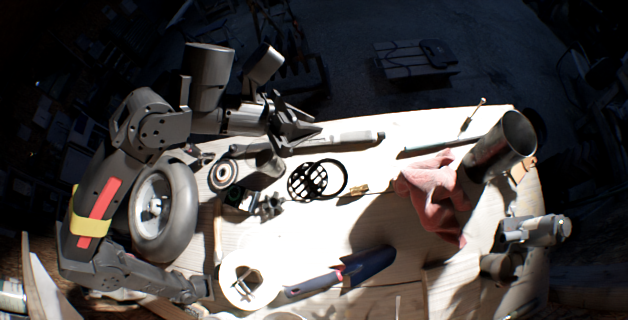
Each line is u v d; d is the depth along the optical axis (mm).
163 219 557
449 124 483
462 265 322
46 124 1489
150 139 169
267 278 414
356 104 1600
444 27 1697
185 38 2262
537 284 232
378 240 434
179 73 188
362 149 527
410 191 387
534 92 1135
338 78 1748
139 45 3149
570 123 866
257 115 256
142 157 182
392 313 357
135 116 150
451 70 1317
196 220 547
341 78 1740
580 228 430
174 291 340
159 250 476
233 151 607
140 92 173
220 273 444
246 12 2836
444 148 465
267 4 2122
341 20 2091
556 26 1185
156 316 491
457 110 489
